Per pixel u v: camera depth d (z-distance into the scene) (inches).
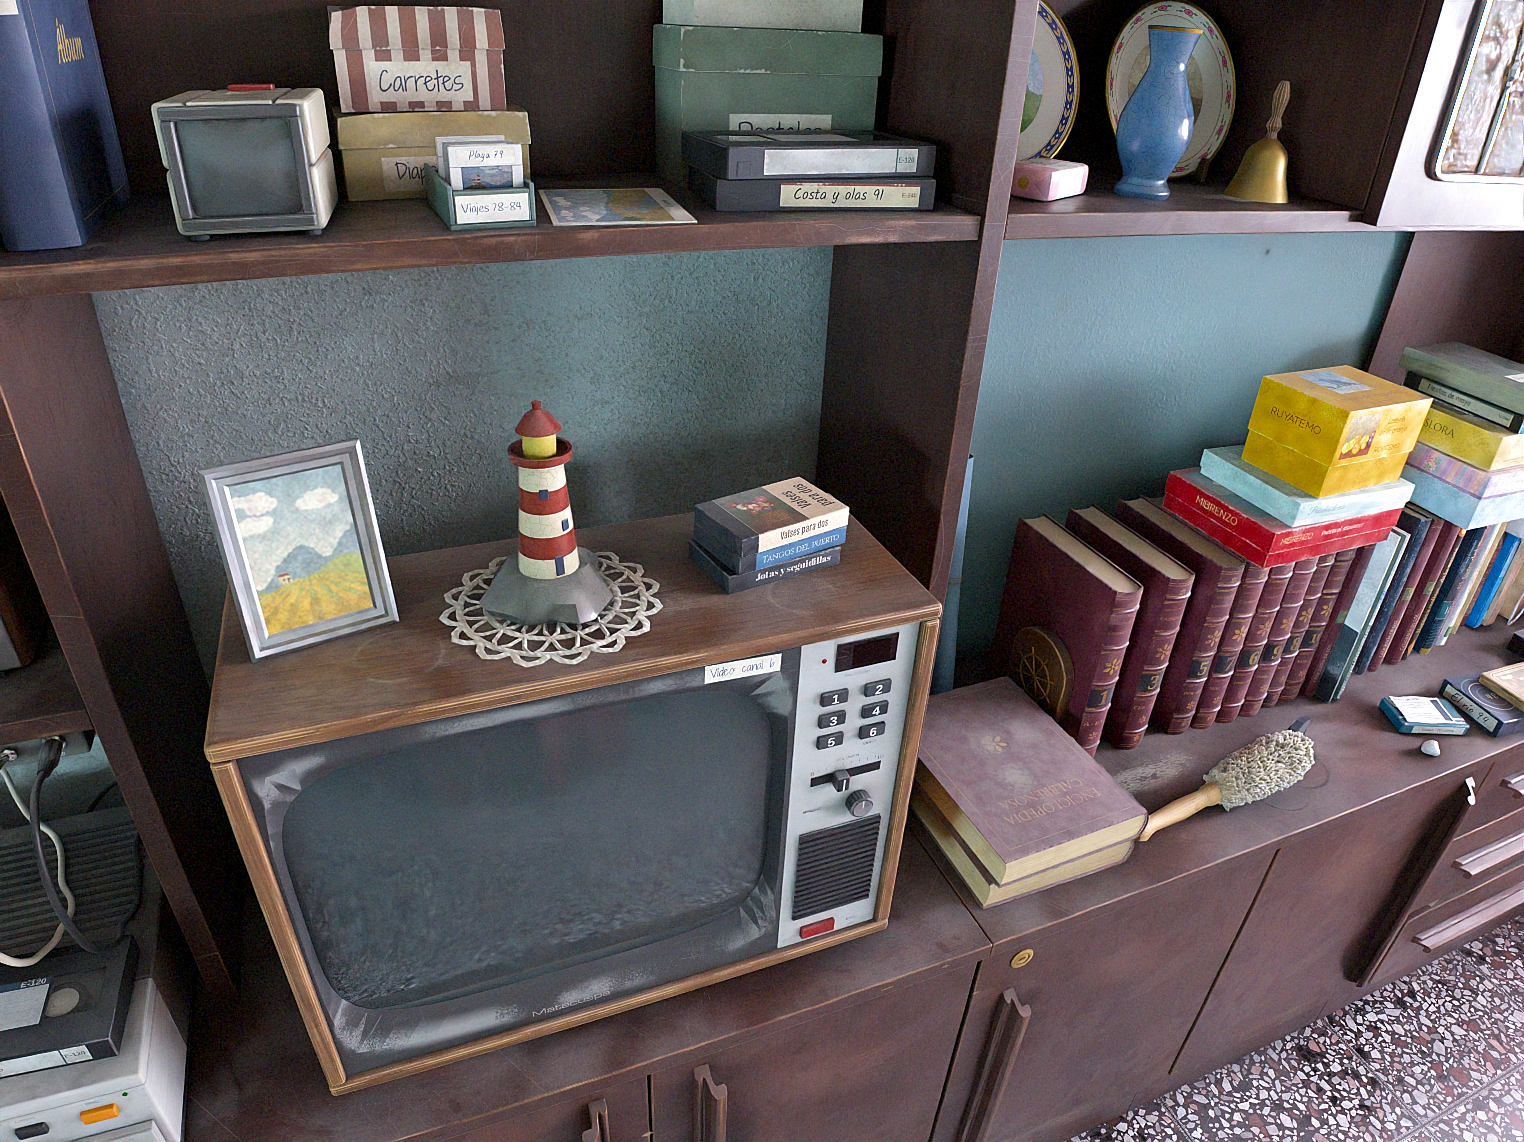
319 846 26.51
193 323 33.07
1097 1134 59.71
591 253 26.57
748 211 29.38
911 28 32.46
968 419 34.30
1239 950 50.83
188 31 28.23
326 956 28.78
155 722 31.18
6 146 21.48
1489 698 52.91
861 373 40.18
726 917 35.09
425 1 30.29
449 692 25.28
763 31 31.16
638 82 34.02
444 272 35.52
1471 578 57.04
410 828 27.09
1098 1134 59.71
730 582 29.76
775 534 29.72
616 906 31.81
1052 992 44.44
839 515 31.05
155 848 30.50
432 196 27.73
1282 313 52.94
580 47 32.73
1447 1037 65.82
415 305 35.71
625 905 31.97
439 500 39.92
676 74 31.64
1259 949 51.92
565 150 34.26
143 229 25.06
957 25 30.04
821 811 33.30
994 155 29.52
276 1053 33.40
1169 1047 54.14
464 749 26.83
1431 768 49.25
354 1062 30.88
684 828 31.27
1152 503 51.56
